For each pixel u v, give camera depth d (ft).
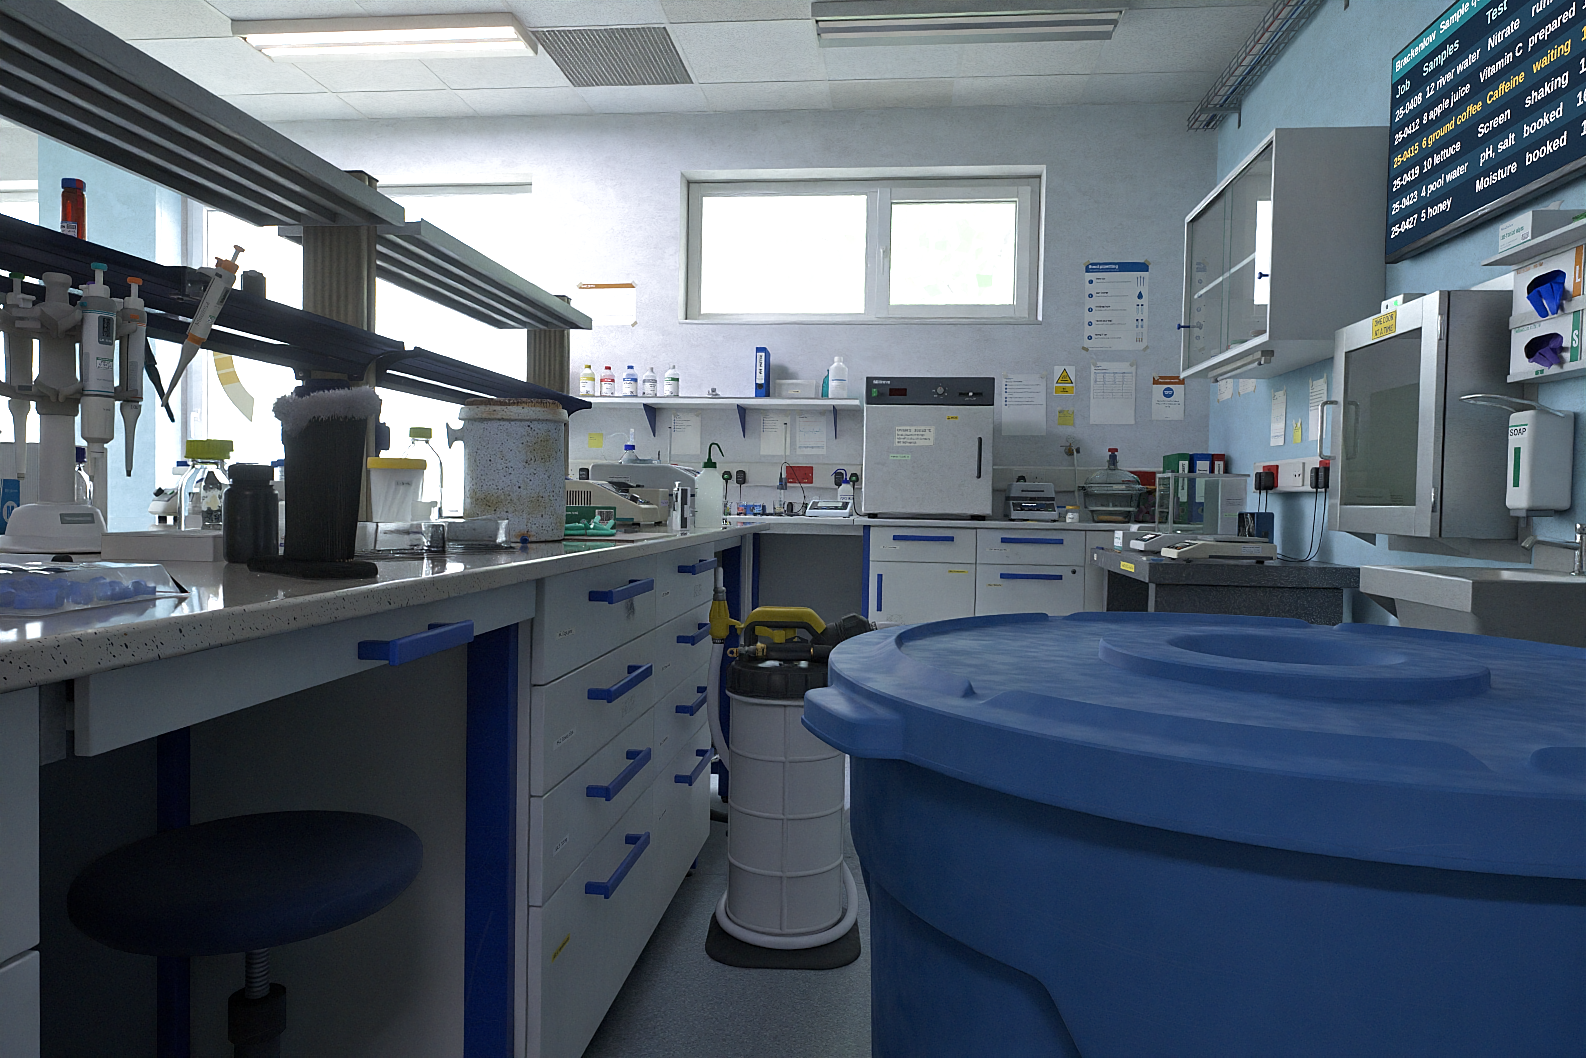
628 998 6.510
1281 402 12.971
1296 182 10.295
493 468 5.325
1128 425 16.165
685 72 15.128
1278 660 2.758
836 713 2.117
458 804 4.530
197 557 3.528
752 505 15.269
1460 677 2.179
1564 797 1.438
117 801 4.324
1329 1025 1.574
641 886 6.281
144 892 3.162
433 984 4.566
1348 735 1.647
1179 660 2.316
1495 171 7.985
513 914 4.478
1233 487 12.322
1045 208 16.206
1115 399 16.168
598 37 14.053
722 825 9.986
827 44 13.785
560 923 4.761
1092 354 16.193
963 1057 2.059
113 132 5.256
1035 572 14.062
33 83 4.747
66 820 4.059
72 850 4.092
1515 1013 1.509
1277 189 10.317
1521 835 1.444
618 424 17.037
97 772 4.212
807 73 15.112
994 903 1.905
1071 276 16.193
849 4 12.889
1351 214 10.249
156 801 4.552
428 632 3.080
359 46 14.083
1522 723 1.915
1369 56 10.715
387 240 7.570
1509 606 6.272
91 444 3.868
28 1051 1.833
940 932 2.114
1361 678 2.131
